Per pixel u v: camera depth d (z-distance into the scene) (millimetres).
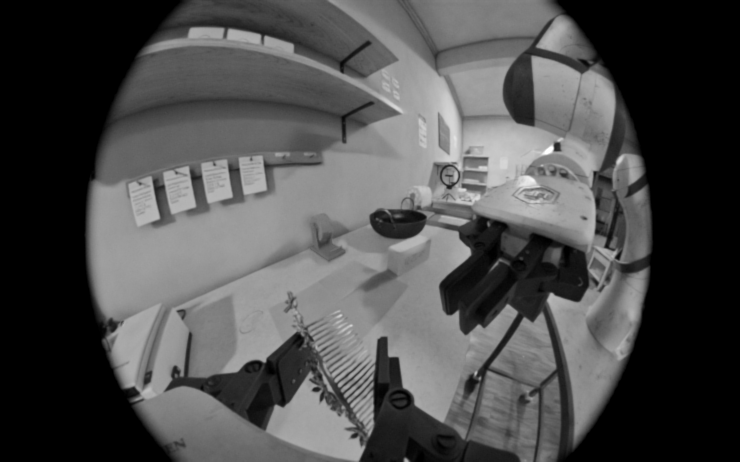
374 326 255
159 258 187
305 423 109
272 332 231
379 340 81
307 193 541
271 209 447
